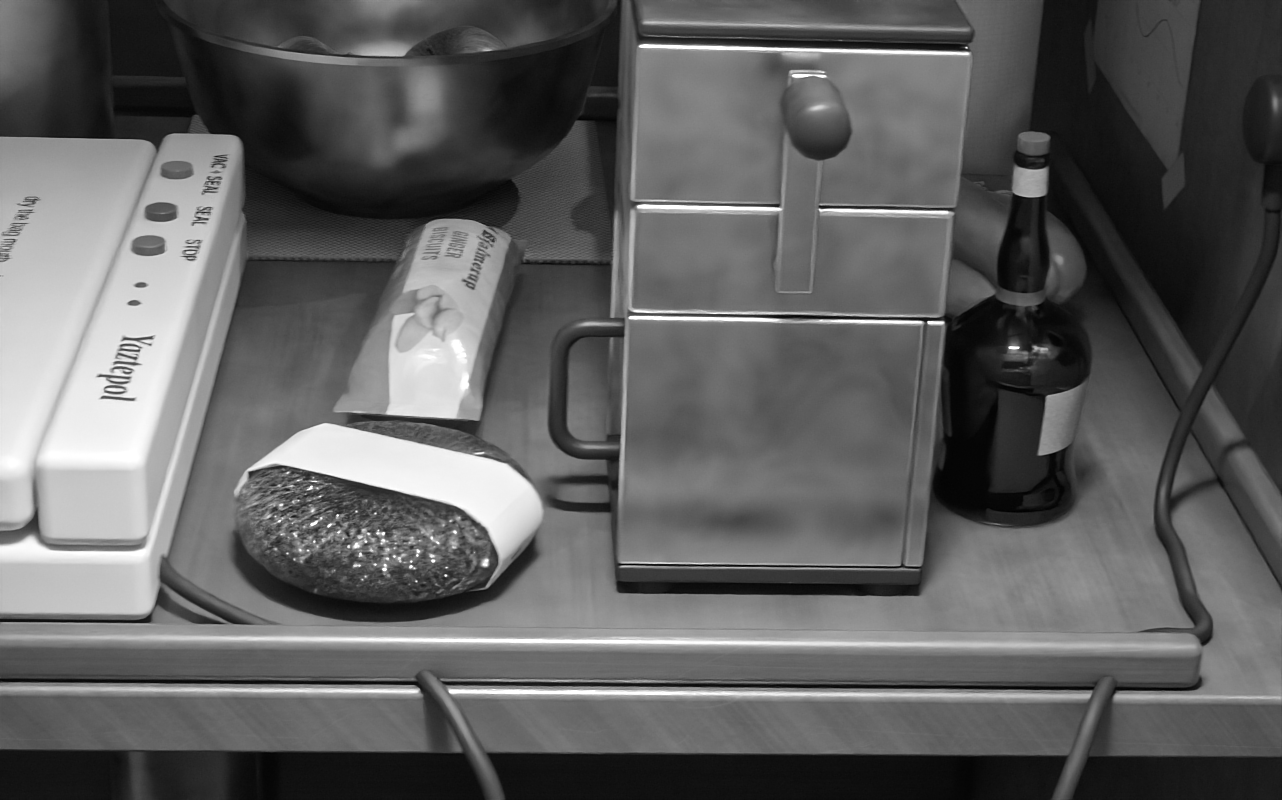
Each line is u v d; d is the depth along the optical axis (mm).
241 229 1226
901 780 1804
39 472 897
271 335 1186
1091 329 1233
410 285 1116
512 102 1264
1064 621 964
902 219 905
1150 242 1342
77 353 1000
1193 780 1245
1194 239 1257
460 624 943
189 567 975
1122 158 1405
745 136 888
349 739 904
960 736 917
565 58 1277
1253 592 991
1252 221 1160
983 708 912
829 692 909
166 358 976
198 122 1460
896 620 959
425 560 930
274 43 1419
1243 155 1176
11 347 986
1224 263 1204
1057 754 922
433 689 891
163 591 957
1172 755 926
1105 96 1447
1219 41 1218
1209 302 1229
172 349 987
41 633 887
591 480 1059
